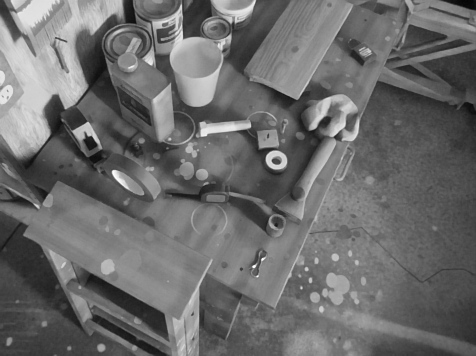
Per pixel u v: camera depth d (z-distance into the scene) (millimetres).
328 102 1100
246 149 1082
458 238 1906
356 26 1258
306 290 1794
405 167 2041
